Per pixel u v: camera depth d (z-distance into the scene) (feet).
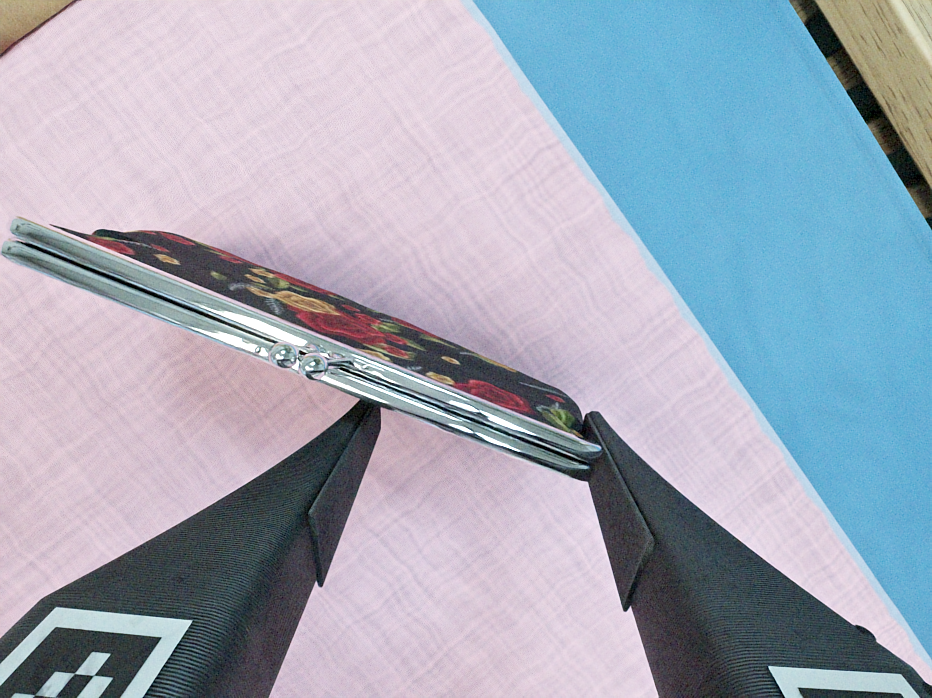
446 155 0.545
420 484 0.559
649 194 0.578
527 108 0.553
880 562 0.639
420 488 0.559
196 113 0.513
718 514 0.603
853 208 0.610
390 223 0.541
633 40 0.567
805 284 0.607
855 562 0.628
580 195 0.564
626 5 0.565
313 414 0.541
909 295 0.625
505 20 0.549
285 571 0.206
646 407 0.586
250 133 0.520
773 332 0.605
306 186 0.528
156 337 0.518
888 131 0.781
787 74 0.591
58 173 0.500
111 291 0.250
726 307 0.596
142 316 0.515
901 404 0.631
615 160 0.572
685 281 0.589
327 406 0.543
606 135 0.569
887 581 0.642
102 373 0.514
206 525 0.209
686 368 0.589
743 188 0.592
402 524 0.558
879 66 0.695
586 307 0.571
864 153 0.608
